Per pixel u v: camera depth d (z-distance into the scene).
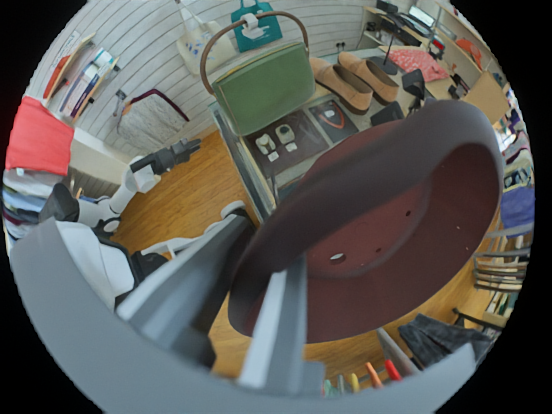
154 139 1.103
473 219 0.058
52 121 0.241
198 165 1.529
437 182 0.093
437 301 0.817
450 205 0.084
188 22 0.520
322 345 1.003
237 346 1.120
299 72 0.309
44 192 0.269
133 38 0.401
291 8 0.641
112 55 0.394
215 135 1.564
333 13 0.696
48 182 0.301
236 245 0.058
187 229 1.420
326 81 0.380
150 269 0.434
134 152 1.202
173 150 0.523
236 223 0.064
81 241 0.205
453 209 0.082
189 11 0.428
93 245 0.240
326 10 0.667
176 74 0.837
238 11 0.555
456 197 0.076
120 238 1.609
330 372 0.904
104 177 1.039
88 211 0.333
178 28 0.526
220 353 1.124
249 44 0.840
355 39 0.997
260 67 0.268
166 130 1.093
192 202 1.462
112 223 0.447
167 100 0.939
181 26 0.523
